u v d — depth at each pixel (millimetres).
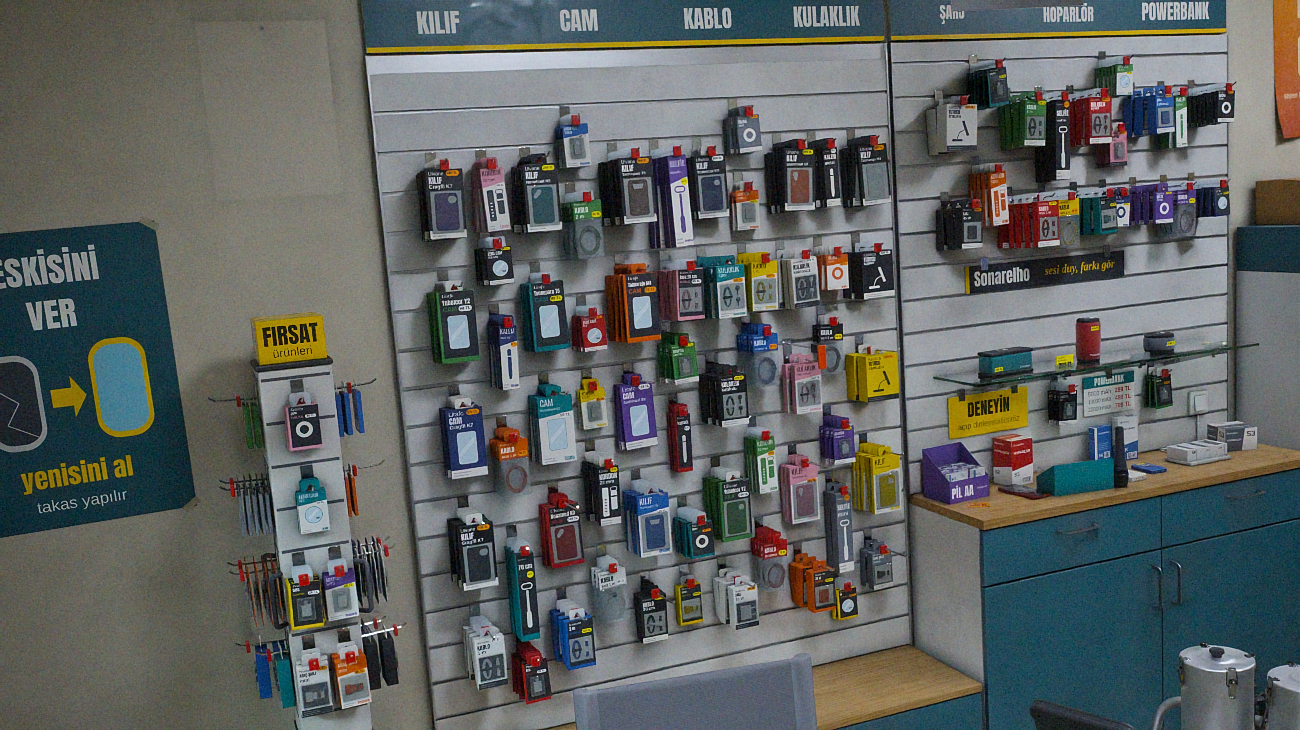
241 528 2780
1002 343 3808
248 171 2947
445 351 3029
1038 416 3892
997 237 3756
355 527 3140
